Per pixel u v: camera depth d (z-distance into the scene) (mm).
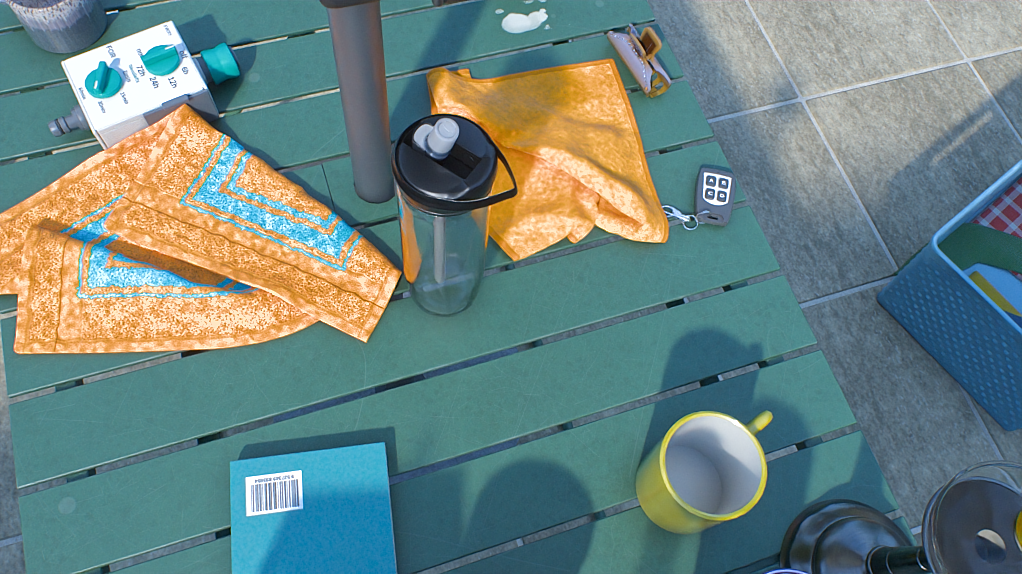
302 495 685
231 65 842
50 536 671
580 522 1450
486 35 920
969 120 1907
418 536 696
